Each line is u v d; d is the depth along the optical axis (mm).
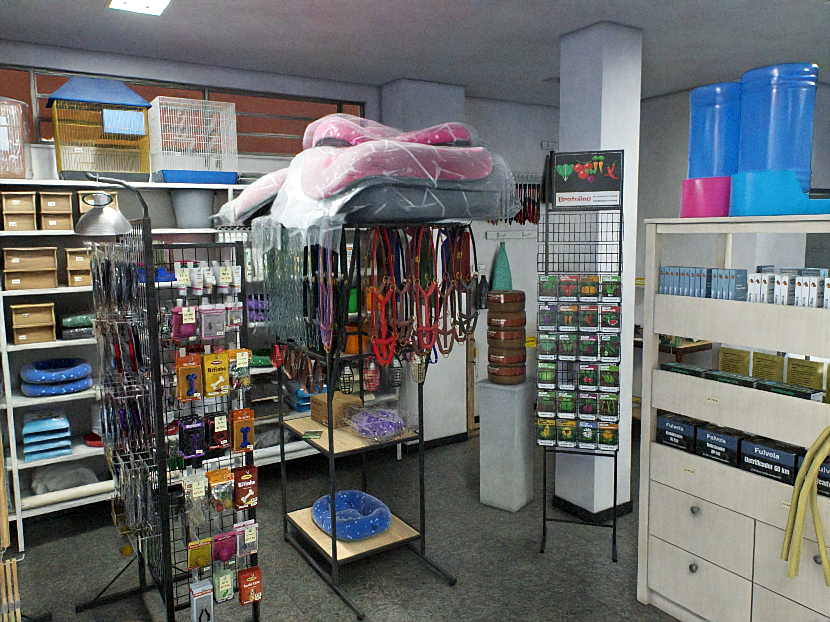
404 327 2837
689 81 5227
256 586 2779
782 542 2569
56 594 3334
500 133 5879
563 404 3673
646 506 3097
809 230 2391
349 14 3444
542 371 3643
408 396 5224
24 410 4071
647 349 3019
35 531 4036
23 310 3701
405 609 3139
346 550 3392
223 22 3552
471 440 5580
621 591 3269
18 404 3686
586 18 3579
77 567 3594
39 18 3469
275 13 3414
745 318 2619
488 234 5892
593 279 3549
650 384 3021
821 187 5577
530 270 6231
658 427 3046
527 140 6058
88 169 4134
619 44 3715
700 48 4247
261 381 4517
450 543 3779
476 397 6019
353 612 3122
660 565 3067
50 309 3773
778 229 2483
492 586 3326
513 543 3768
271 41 3918
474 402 6012
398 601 3206
